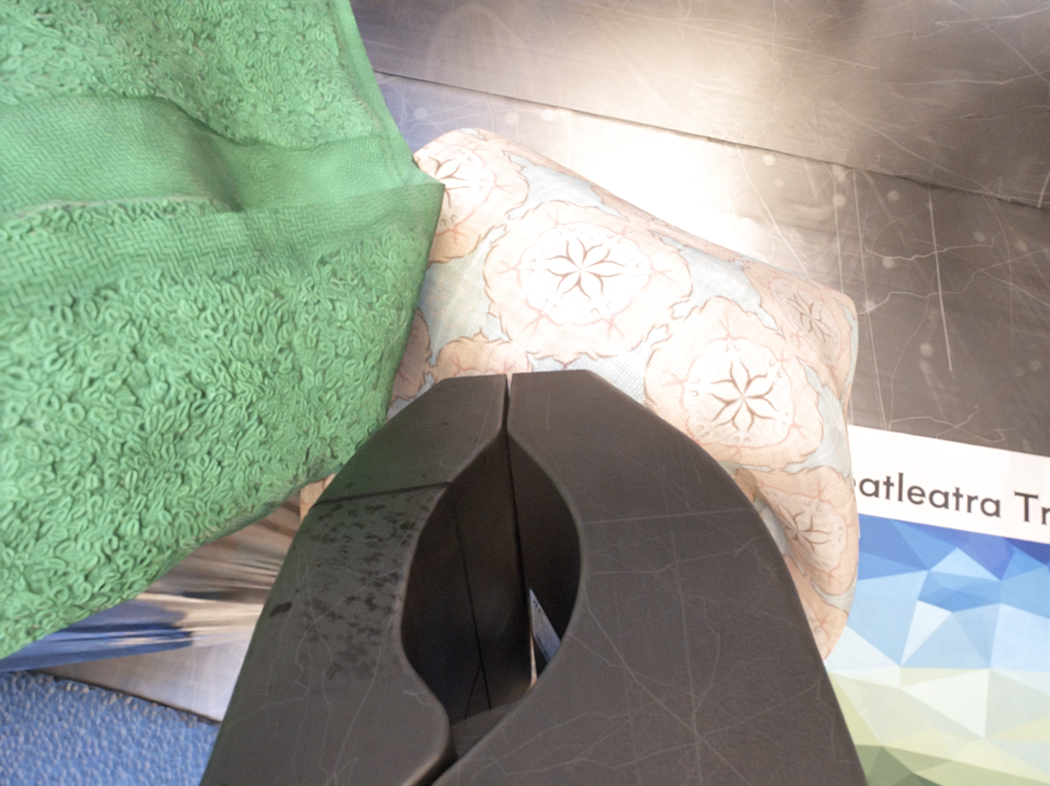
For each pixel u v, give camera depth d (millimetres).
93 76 105
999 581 221
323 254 113
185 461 97
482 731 85
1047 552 223
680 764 67
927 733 208
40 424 85
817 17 202
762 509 211
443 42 244
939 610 218
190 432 97
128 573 93
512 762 69
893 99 224
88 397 87
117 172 100
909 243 253
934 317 245
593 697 73
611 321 155
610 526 93
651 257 163
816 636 199
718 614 80
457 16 231
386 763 69
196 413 97
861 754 206
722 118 250
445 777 68
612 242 166
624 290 158
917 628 216
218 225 99
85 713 204
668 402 154
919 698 211
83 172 96
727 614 80
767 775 66
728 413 158
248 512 109
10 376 82
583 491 99
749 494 216
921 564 222
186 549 101
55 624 90
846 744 68
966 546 223
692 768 67
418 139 260
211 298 97
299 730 72
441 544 103
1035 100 211
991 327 245
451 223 176
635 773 67
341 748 71
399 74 265
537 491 112
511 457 120
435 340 182
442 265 176
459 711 117
